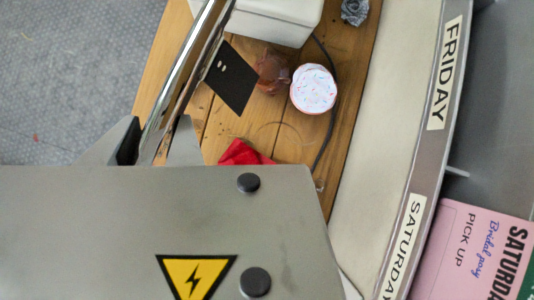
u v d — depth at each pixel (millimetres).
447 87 246
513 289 156
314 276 58
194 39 123
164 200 71
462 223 213
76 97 1340
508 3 219
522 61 196
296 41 494
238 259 60
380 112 460
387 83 460
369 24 556
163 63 516
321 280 57
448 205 232
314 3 401
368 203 417
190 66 124
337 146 548
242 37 531
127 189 73
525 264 154
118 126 132
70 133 1337
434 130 252
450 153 265
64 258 55
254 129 533
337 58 549
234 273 57
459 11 247
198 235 64
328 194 546
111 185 74
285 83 499
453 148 262
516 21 207
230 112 528
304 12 400
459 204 221
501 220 181
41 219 62
